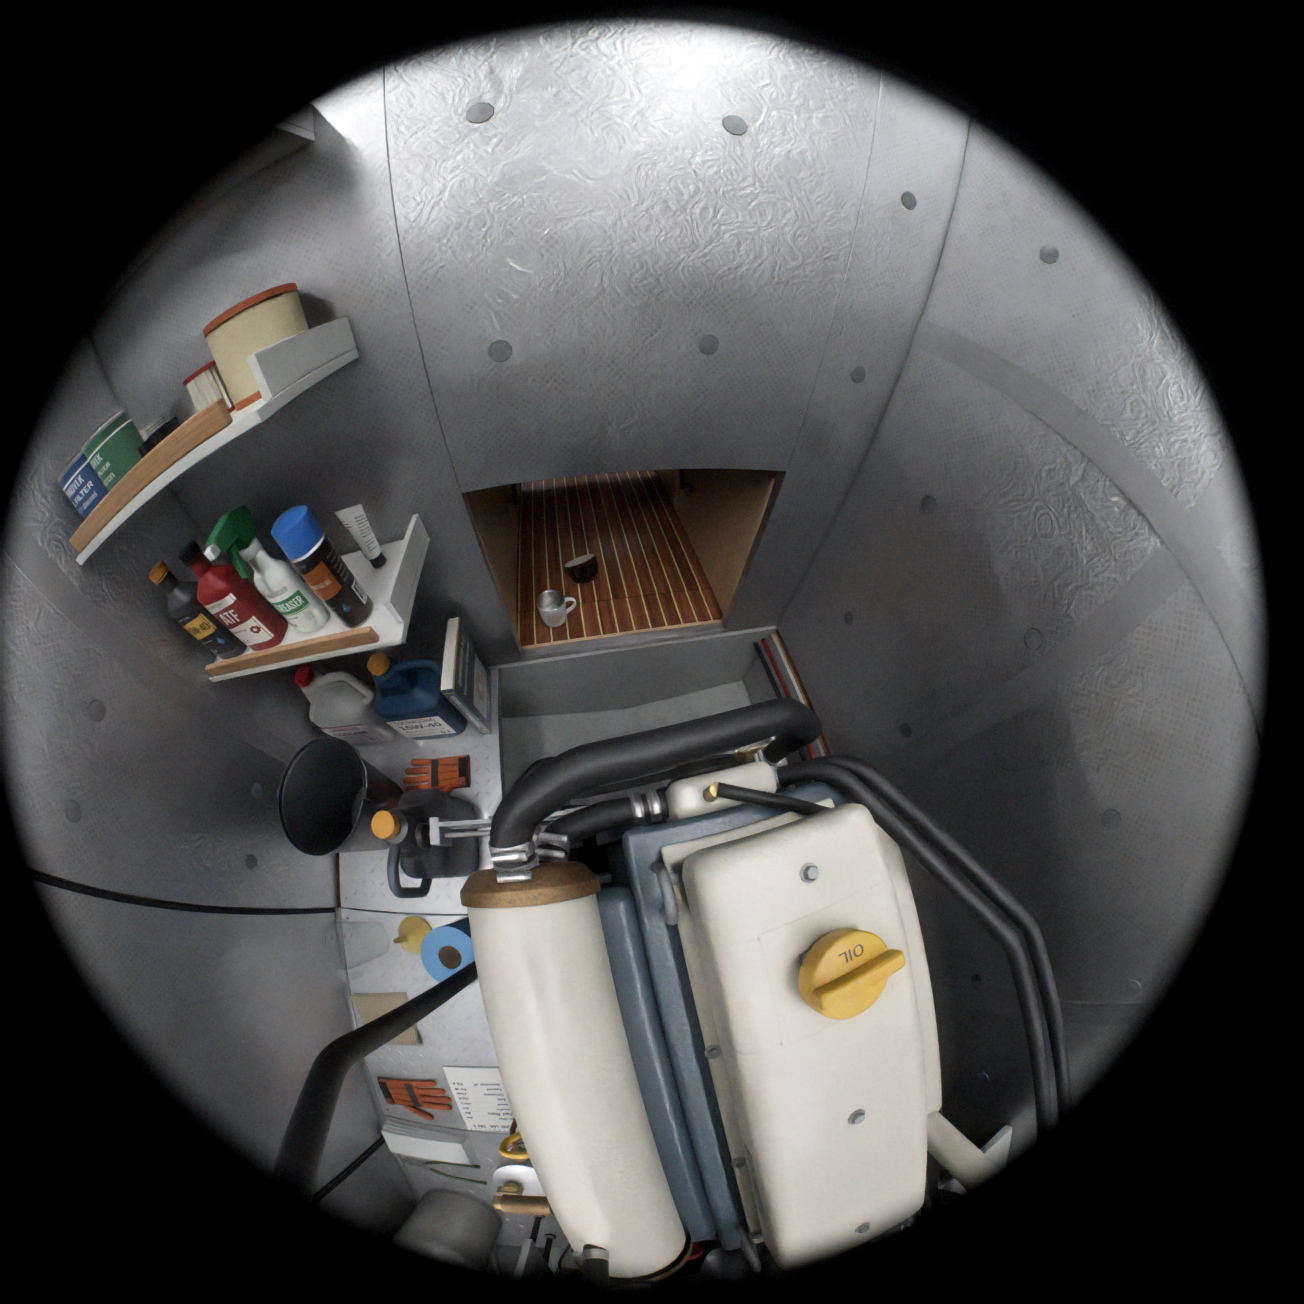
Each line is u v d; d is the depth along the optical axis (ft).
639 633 3.496
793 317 1.170
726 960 0.593
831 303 1.080
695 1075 0.571
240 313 0.382
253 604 1.239
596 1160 0.299
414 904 2.107
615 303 1.092
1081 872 0.615
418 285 0.813
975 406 1.020
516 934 0.670
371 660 2.087
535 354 1.238
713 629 3.552
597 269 0.944
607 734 4.463
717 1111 0.483
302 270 0.517
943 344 1.008
